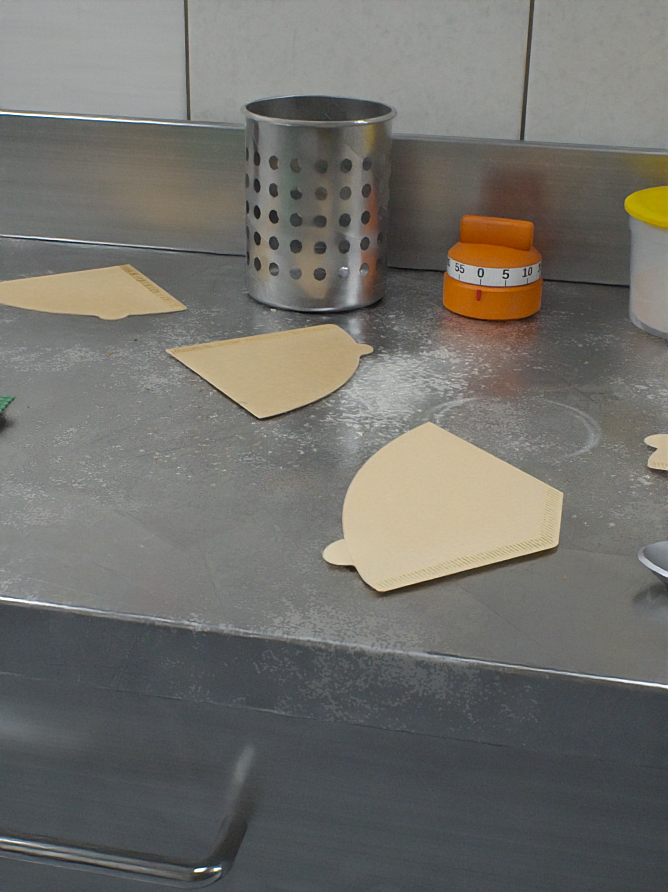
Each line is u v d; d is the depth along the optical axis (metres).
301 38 0.982
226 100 1.012
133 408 0.745
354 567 0.584
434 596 0.562
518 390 0.782
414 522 0.618
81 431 0.714
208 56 1.001
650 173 0.941
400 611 0.550
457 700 0.526
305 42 0.982
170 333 0.862
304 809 0.602
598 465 0.687
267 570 0.580
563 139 0.971
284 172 0.868
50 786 0.629
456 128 0.984
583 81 0.952
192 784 0.610
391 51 0.972
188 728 0.598
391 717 0.536
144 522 0.619
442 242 0.993
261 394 0.762
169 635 0.543
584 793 0.567
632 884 0.581
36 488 0.649
